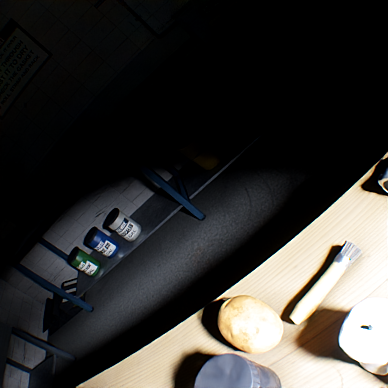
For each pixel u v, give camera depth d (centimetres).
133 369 56.0
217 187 226.4
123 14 186.2
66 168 198.9
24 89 195.0
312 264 44.9
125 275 239.5
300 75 203.6
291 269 47.2
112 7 182.5
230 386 32.6
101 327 217.9
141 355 57.2
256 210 184.1
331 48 196.2
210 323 51.4
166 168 238.4
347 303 36.9
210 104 228.6
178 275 196.7
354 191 47.0
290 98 195.4
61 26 181.4
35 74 191.8
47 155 221.5
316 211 152.0
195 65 164.6
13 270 268.4
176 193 201.1
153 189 254.1
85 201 248.1
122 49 198.1
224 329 41.7
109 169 238.9
